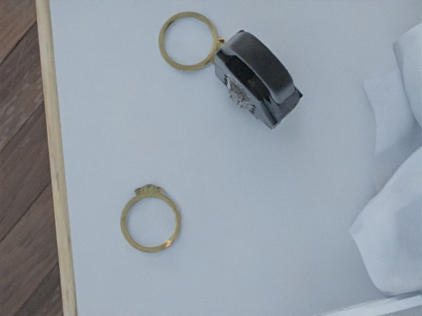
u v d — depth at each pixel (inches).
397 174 14.11
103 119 14.84
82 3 14.95
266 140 14.80
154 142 14.81
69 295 14.83
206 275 14.69
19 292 50.12
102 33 14.92
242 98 13.76
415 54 13.97
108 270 14.71
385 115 14.43
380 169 14.55
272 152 14.79
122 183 14.78
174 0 14.94
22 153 50.53
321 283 14.67
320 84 14.85
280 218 14.73
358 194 14.74
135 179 14.78
